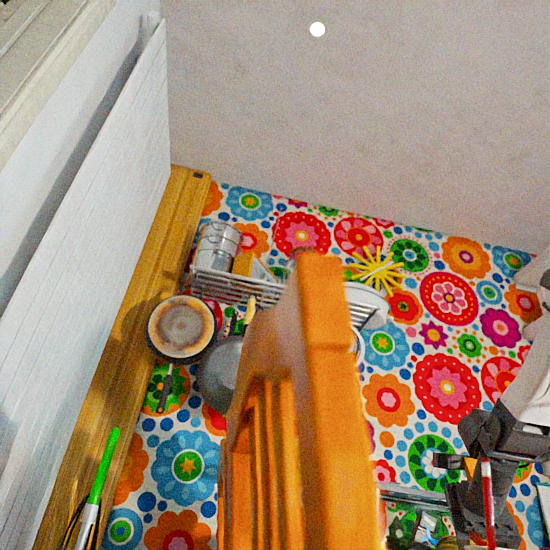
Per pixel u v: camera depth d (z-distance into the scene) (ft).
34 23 3.040
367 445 0.696
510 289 7.322
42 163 3.236
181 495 4.951
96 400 5.164
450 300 6.992
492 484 2.125
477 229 7.522
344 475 0.664
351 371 0.752
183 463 5.123
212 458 5.204
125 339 5.596
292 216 7.320
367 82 5.556
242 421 1.517
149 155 5.076
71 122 3.556
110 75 4.137
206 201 7.161
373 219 7.598
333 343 0.768
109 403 5.173
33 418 3.378
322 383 0.730
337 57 5.339
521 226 7.303
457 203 7.080
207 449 5.245
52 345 3.463
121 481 4.917
